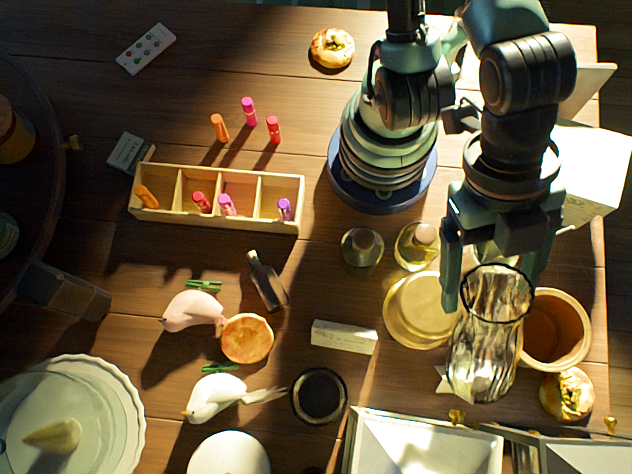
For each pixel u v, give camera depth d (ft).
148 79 3.113
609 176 2.430
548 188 1.272
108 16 3.236
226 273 2.793
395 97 1.832
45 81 3.129
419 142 2.290
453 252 1.456
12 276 2.613
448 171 2.908
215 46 3.158
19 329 2.746
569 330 2.503
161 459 2.561
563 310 2.487
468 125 1.418
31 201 2.714
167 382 2.655
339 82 3.072
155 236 2.858
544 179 1.201
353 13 3.192
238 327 2.574
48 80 3.131
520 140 1.158
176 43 3.172
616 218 5.454
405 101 1.840
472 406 2.584
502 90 1.080
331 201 2.881
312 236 2.833
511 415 2.568
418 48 1.778
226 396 2.480
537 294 2.408
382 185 2.598
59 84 3.121
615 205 2.393
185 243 2.843
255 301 2.750
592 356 2.630
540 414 2.565
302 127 3.003
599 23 6.063
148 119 3.044
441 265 1.550
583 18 6.087
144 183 2.875
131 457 2.273
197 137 3.006
